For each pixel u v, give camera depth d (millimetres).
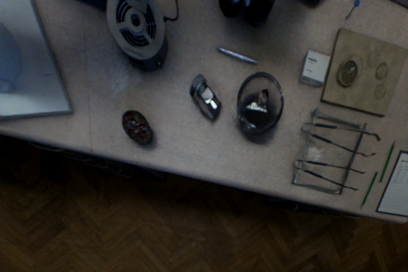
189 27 486
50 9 451
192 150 589
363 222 1724
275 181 648
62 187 1385
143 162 592
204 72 522
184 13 476
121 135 557
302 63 536
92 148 563
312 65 518
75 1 450
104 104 527
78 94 513
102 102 525
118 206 1471
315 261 1828
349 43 519
